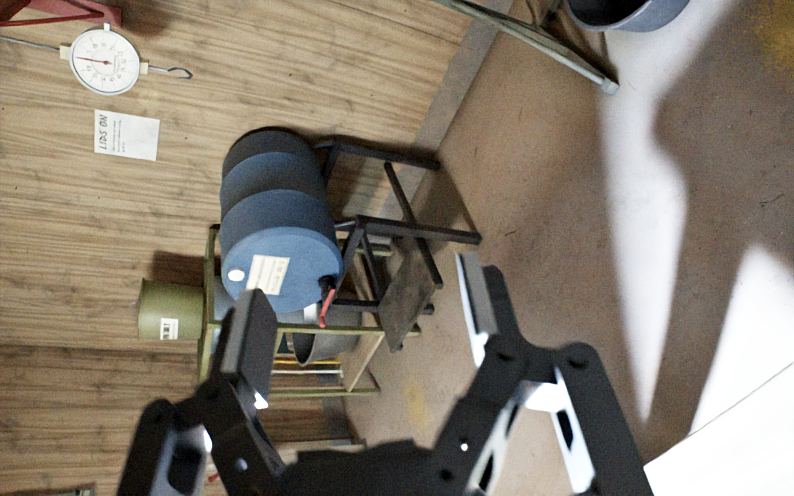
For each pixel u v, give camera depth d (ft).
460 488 0.313
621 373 4.352
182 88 5.933
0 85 5.082
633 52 4.475
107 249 7.403
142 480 0.365
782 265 3.103
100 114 5.777
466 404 0.361
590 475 0.326
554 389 0.398
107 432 7.995
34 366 8.174
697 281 3.737
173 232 7.599
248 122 6.616
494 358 0.405
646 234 4.254
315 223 5.552
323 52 6.189
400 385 8.365
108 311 8.412
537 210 5.661
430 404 7.412
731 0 3.531
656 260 4.132
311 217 5.581
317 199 5.943
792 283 3.027
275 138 6.517
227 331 0.501
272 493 0.329
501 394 0.379
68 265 7.364
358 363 8.330
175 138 6.422
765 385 0.981
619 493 0.303
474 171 6.929
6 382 7.718
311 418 10.200
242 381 0.455
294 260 5.577
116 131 6.028
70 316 8.199
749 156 3.381
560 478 4.858
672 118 4.052
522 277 5.801
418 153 7.916
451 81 7.075
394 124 7.373
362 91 6.798
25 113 5.415
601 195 4.788
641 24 3.988
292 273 5.725
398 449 0.365
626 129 4.535
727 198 3.539
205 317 7.059
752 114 3.365
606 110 4.782
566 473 4.794
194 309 7.072
